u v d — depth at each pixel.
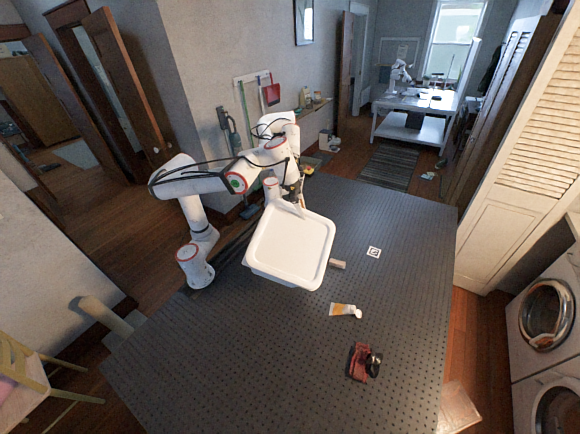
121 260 2.308
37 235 1.199
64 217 2.946
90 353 1.597
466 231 1.581
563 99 0.947
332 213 1.602
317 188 1.850
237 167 0.653
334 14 3.253
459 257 1.725
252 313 1.065
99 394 1.394
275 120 1.187
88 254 2.391
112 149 3.310
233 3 1.819
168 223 2.742
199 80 1.795
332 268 1.245
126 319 1.774
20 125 4.917
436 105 3.471
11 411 0.982
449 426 1.063
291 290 1.153
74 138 5.587
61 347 1.451
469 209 1.474
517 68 1.143
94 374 1.487
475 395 1.309
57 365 1.438
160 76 1.761
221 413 0.769
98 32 1.635
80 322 1.523
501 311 1.702
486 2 3.804
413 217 1.529
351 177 3.350
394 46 4.905
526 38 1.156
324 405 0.778
